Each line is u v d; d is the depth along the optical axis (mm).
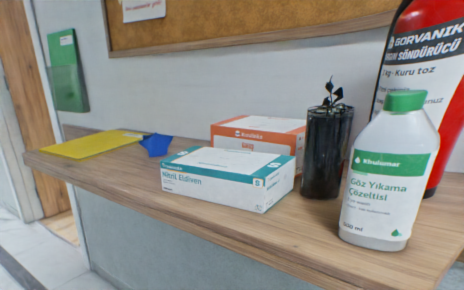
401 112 373
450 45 455
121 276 1860
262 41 784
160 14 984
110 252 1855
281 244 469
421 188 386
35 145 2698
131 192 705
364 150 396
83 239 2045
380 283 381
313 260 435
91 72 1367
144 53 1082
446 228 465
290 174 601
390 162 383
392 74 501
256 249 500
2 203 3224
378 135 384
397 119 374
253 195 553
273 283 1046
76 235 2601
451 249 423
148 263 1583
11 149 2634
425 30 462
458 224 472
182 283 1426
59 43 1445
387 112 381
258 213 559
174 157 676
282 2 730
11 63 2423
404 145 370
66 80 1488
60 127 1753
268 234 496
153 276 1592
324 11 679
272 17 756
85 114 1520
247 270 1109
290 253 457
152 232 1458
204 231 571
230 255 1143
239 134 744
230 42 845
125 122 1317
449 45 456
